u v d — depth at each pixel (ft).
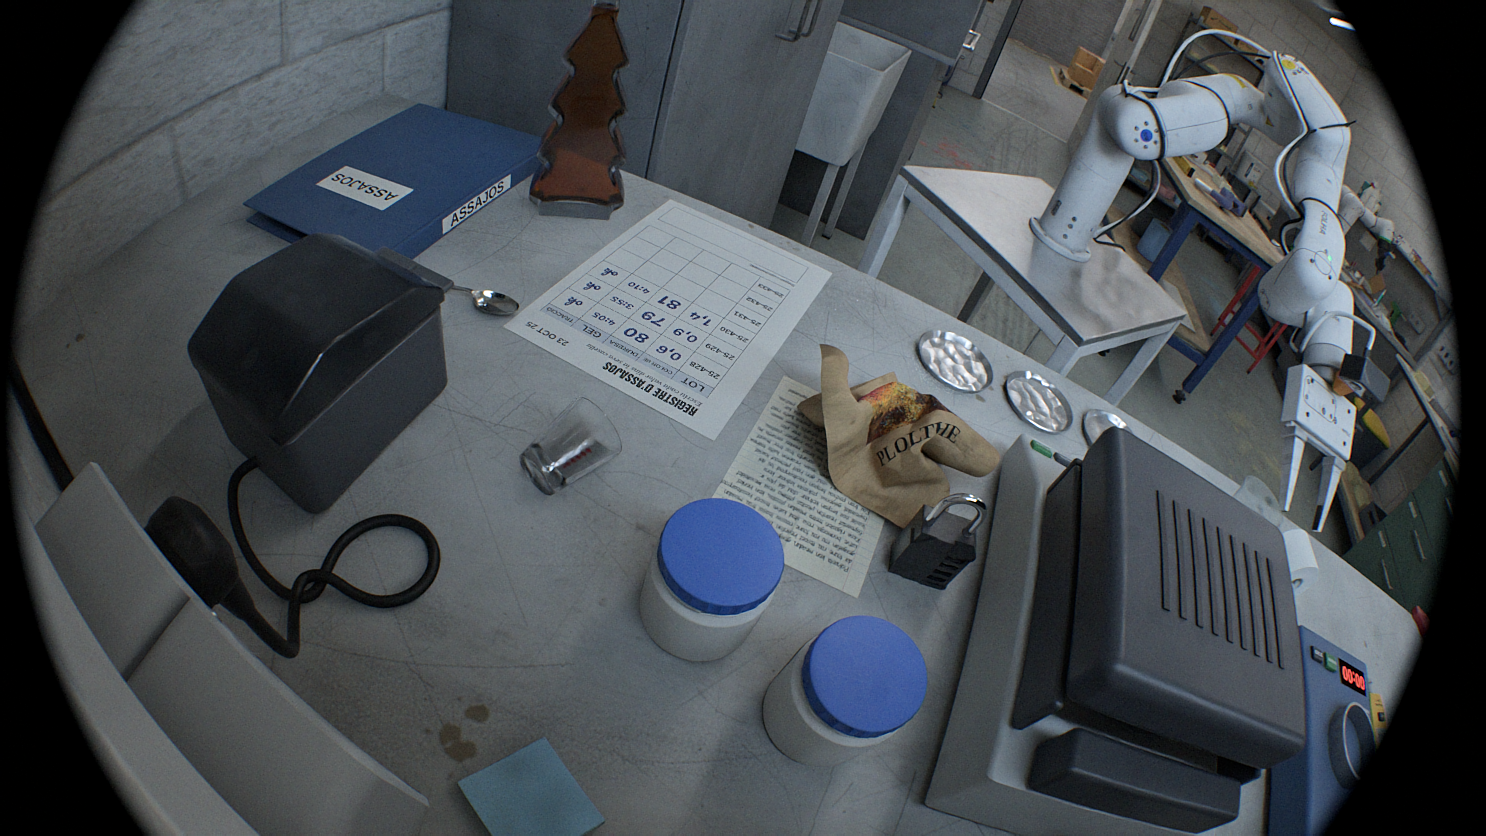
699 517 1.185
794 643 1.346
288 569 1.135
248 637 1.002
